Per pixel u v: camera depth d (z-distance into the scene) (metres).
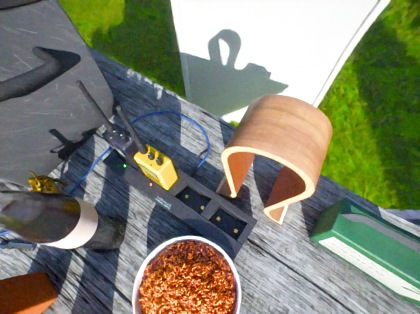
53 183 0.400
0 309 0.318
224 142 0.518
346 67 1.676
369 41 1.795
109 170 0.488
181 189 0.431
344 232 0.337
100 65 0.636
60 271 0.400
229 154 0.290
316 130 0.266
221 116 1.443
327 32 0.921
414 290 0.334
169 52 1.761
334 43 0.963
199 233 0.391
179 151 0.508
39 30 0.349
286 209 0.443
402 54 1.712
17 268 0.406
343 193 0.460
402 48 1.735
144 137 0.525
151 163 0.365
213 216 0.430
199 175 0.481
